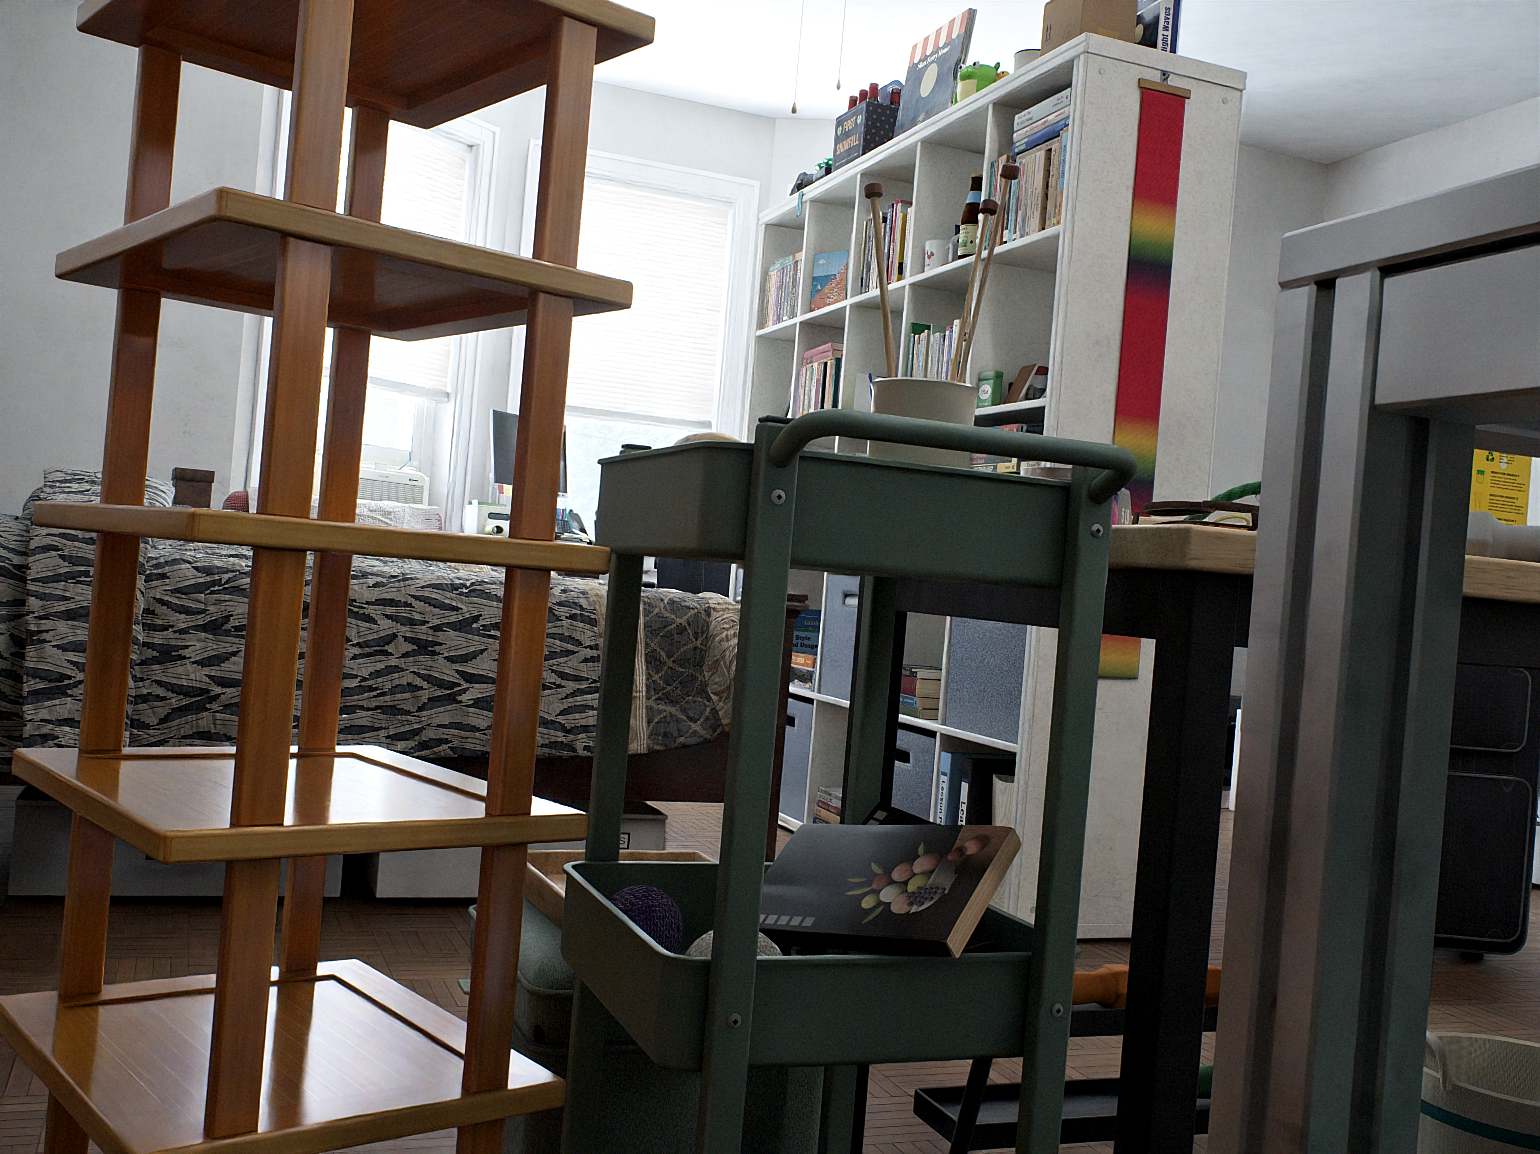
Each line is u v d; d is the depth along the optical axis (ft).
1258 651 1.387
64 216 16.143
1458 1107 5.376
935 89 12.379
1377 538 1.293
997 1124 4.698
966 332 11.180
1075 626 3.126
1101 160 9.806
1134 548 3.426
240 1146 2.650
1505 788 10.063
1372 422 1.288
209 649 8.598
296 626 2.686
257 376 16.984
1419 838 1.319
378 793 3.171
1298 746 1.327
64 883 8.652
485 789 3.291
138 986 3.475
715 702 9.644
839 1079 4.047
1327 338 1.366
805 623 13.996
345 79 2.693
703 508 2.937
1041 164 10.214
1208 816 3.403
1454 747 10.078
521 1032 4.032
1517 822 10.061
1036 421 10.771
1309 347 1.361
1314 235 1.361
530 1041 3.949
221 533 2.574
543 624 3.016
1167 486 10.064
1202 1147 6.298
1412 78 17.886
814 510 2.972
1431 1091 5.479
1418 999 1.323
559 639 9.399
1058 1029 3.136
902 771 11.378
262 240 2.701
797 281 14.279
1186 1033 3.397
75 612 8.120
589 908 3.461
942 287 11.969
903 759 12.006
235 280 3.339
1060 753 3.128
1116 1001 4.811
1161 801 3.418
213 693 8.569
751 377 15.157
